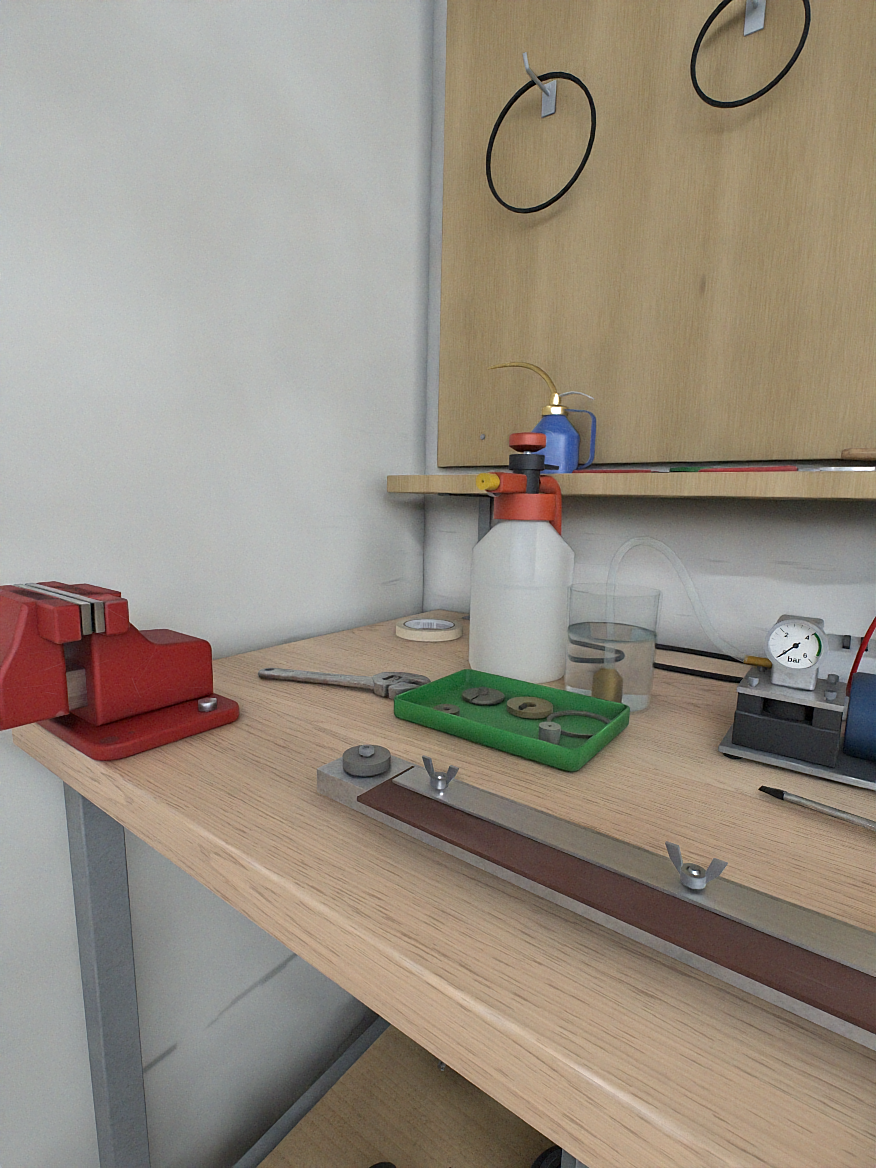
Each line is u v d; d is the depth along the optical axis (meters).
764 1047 0.219
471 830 0.323
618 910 0.261
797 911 0.260
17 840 0.606
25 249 0.555
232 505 0.770
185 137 0.665
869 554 0.702
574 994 0.241
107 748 0.439
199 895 0.795
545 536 0.652
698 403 0.782
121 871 0.590
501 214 0.923
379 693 0.604
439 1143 0.824
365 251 0.910
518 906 0.294
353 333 0.909
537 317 0.907
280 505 0.833
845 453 0.658
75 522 0.618
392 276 0.965
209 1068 0.840
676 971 0.254
